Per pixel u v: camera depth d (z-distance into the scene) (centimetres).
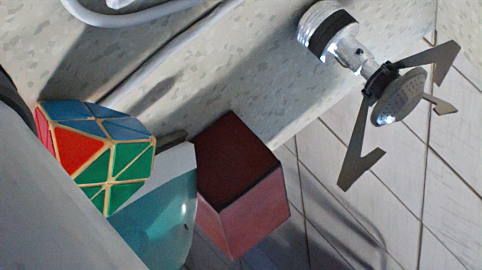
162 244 72.4
